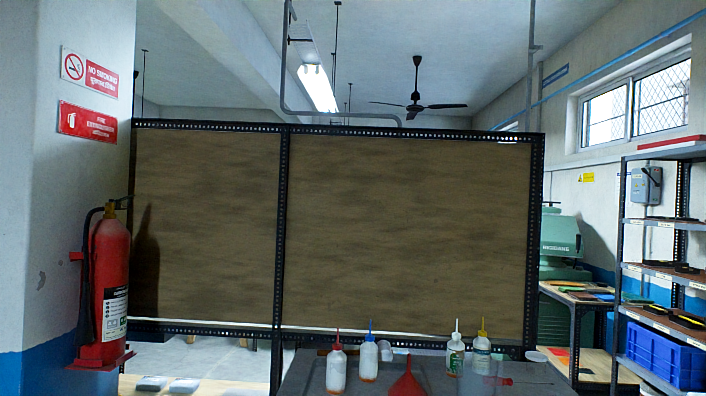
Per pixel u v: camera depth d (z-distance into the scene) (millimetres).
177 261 1736
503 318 1677
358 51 4456
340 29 3888
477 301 1682
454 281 1686
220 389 2241
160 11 3669
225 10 2996
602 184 3260
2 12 1192
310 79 2678
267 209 1720
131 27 1653
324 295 1709
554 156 4130
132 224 1745
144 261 1742
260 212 1721
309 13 3574
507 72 4944
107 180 1543
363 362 1260
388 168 1699
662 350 2093
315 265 1711
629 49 2993
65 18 1298
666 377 2058
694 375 1970
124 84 1623
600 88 3532
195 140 1734
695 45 2379
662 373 2086
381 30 3868
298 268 1714
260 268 1721
